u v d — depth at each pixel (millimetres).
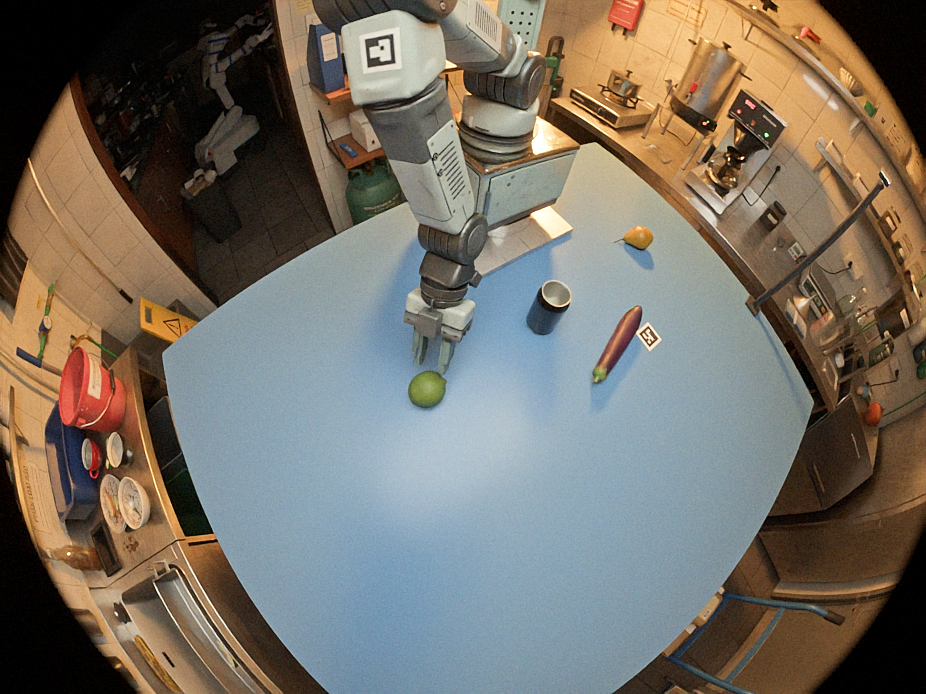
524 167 555
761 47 523
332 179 1500
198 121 2330
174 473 750
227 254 1747
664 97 1193
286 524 479
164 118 1344
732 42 636
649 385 656
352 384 602
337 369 611
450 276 428
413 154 263
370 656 387
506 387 628
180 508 825
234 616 413
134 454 471
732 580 1170
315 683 424
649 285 768
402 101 209
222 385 566
